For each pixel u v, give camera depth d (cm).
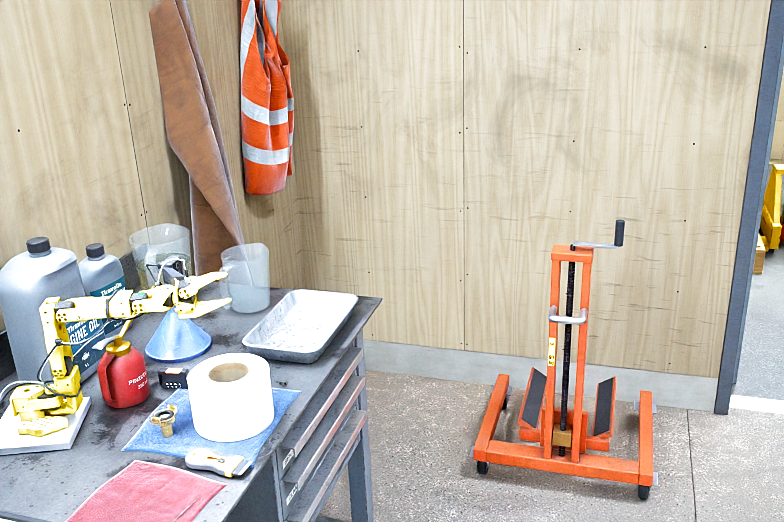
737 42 256.2
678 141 273.0
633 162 280.1
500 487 269.6
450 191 304.4
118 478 137.2
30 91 176.6
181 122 227.0
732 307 288.1
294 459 167.3
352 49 294.5
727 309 290.1
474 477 275.1
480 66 283.1
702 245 284.0
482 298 317.6
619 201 286.8
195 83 225.4
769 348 351.5
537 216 297.9
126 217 214.3
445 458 285.8
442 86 289.9
